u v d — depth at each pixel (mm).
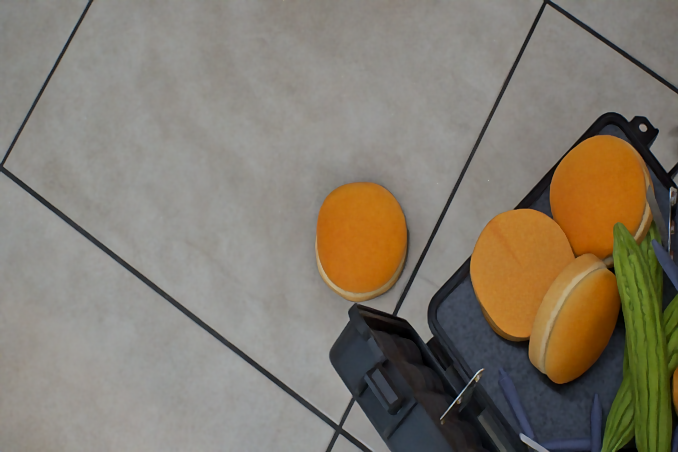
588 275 1261
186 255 1495
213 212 1503
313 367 1463
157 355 1473
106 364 1474
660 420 1226
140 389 1467
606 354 1341
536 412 1333
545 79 1516
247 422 1454
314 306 1476
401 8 1542
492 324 1320
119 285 1492
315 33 1541
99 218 1508
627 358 1318
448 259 1479
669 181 1370
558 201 1335
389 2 1544
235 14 1550
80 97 1539
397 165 1504
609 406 1330
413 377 1201
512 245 1324
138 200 1511
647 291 1257
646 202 1311
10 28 1561
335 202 1459
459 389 1332
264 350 1469
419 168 1502
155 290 1491
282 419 1453
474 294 1360
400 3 1543
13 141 1534
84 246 1503
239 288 1484
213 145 1519
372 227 1446
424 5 1541
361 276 1441
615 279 1281
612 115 1387
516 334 1306
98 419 1462
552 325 1259
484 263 1321
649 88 1508
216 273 1489
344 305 1475
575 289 1253
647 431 1227
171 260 1495
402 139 1510
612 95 1508
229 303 1482
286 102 1526
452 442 1134
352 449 1442
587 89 1511
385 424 1083
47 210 1513
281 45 1540
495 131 1507
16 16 1564
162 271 1493
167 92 1535
